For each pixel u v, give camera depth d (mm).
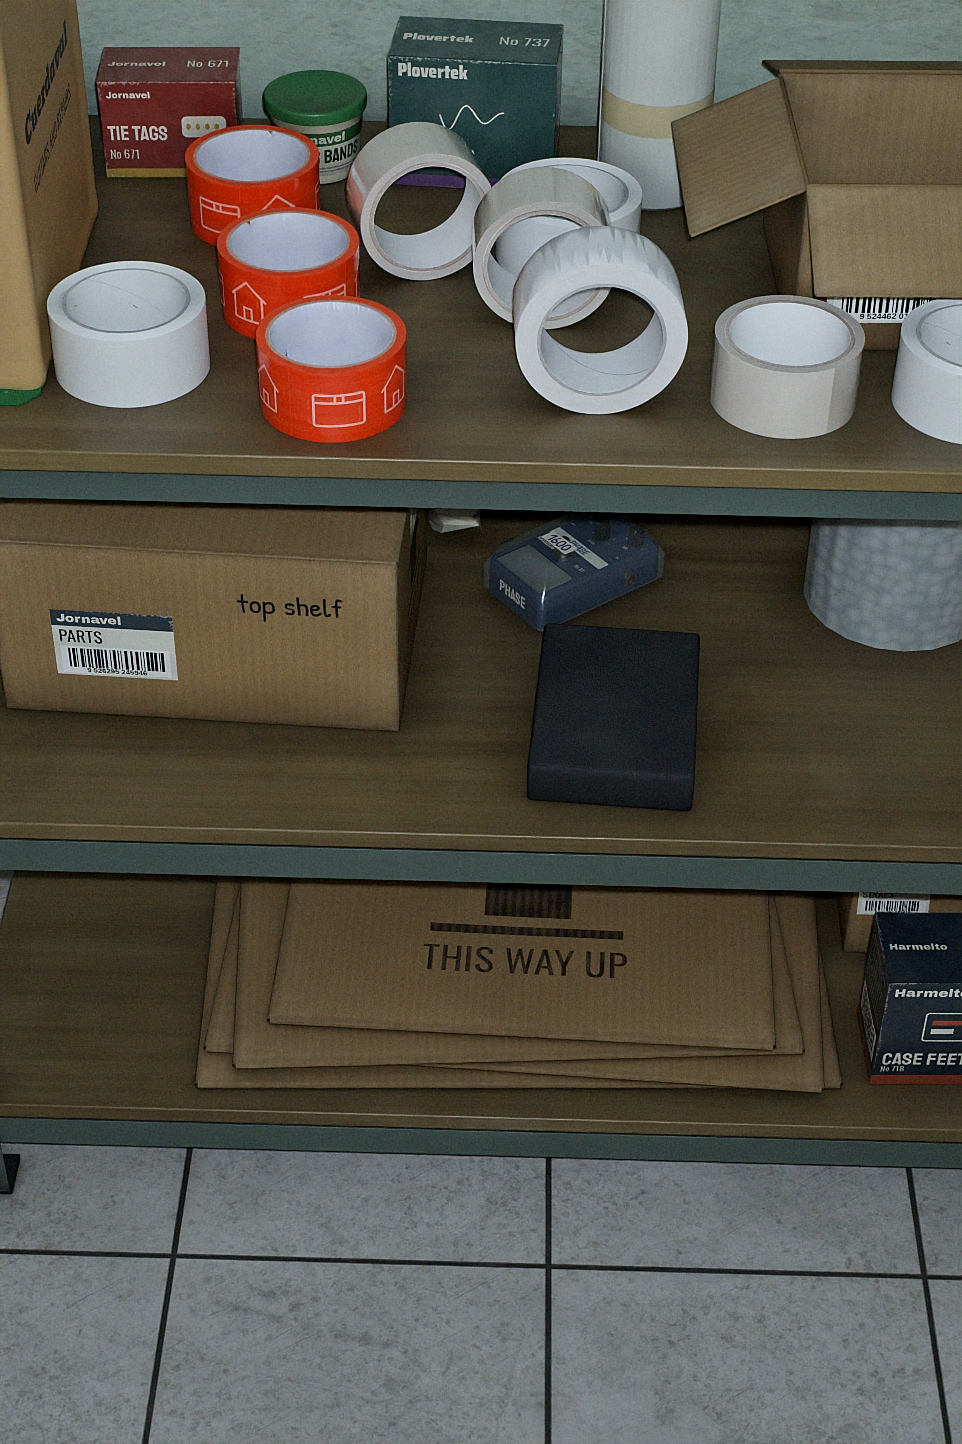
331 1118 1856
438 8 1725
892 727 1745
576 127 1769
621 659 1747
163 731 1730
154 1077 1878
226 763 1704
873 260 1425
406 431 1447
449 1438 1754
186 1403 1774
